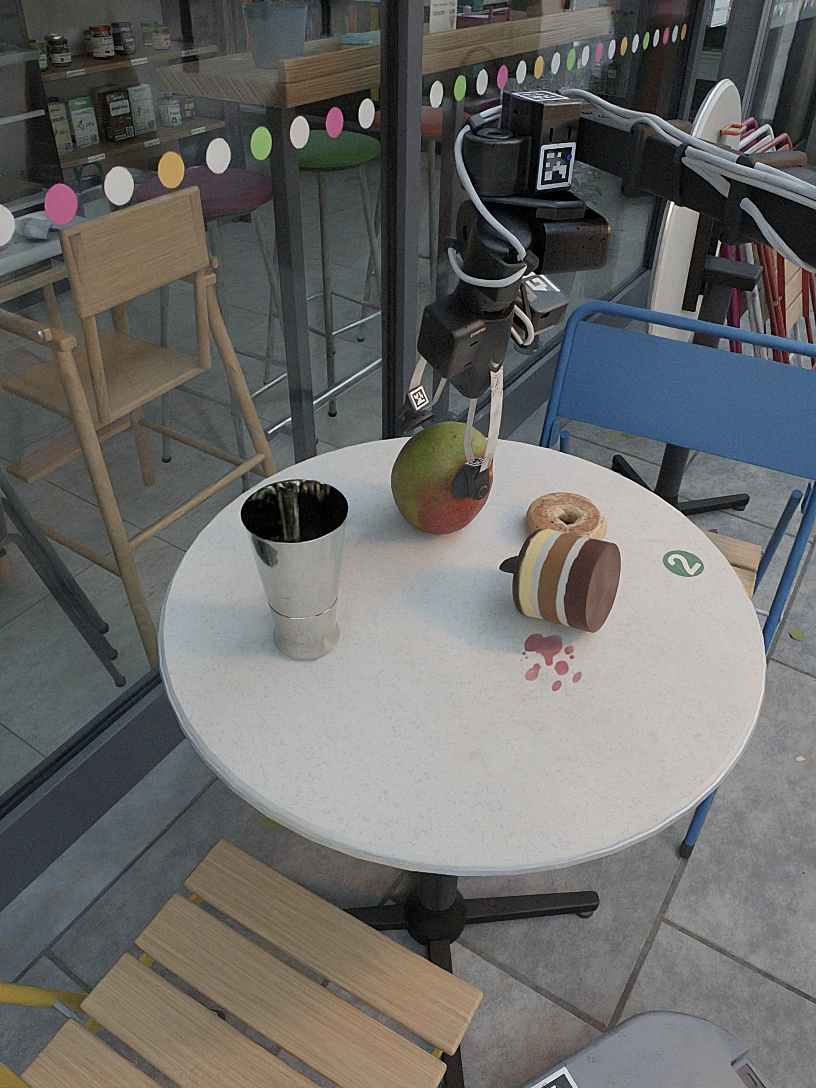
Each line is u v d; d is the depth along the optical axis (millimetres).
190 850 1378
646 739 674
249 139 5357
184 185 1853
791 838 1411
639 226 4042
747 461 1161
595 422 1234
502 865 588
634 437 2446
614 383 1206
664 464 2001
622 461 2273
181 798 1457
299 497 705
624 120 526
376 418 2508
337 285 3343
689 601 807
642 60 5348
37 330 1282
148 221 1331
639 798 630
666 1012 1036
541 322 662
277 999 756
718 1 2735
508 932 1278
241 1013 746
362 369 2152
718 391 1151
